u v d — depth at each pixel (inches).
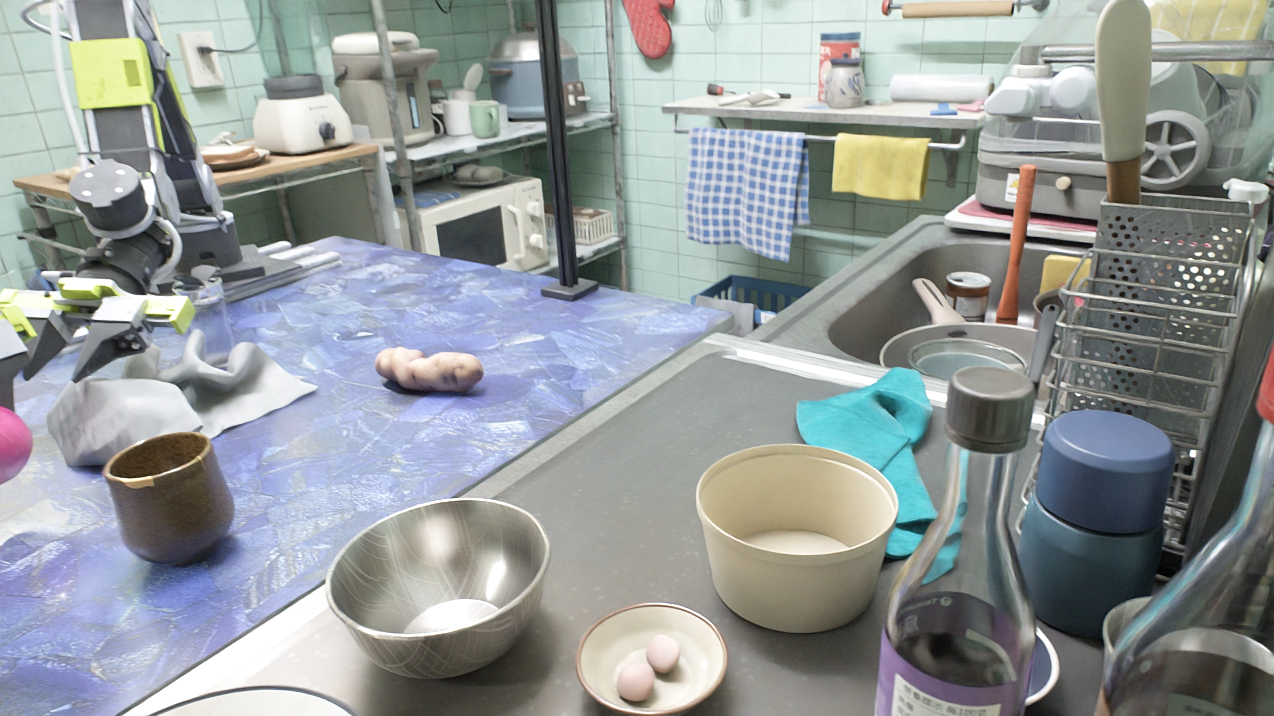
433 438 31.65
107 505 28.36
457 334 41.34
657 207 109.57
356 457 30.59
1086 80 34.59
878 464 25.25
